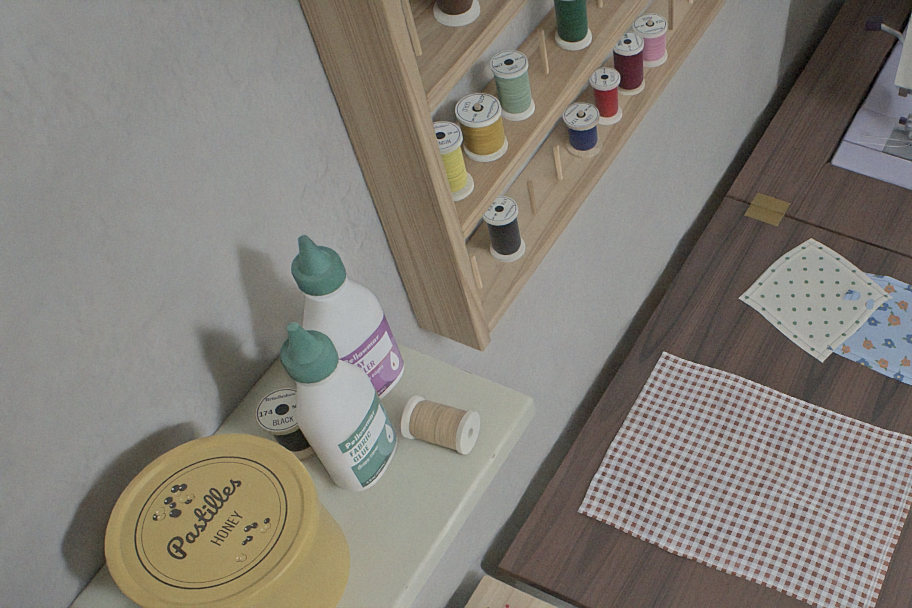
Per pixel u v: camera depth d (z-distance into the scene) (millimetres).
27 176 413
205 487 485
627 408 1156
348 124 583
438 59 568
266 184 546
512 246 758
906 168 1350
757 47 1300
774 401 1156
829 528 1066
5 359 437
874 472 1106
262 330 591
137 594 455
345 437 514
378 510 556
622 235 1103
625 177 1043
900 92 1273
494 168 671
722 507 1088
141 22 435
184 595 456
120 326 490
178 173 486
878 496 1092
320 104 562
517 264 766
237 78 498
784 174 1345
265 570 463
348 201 620
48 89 407
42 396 463
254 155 529
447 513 555
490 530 1079
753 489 1098
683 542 1067
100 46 421
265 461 492
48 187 424
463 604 1090
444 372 604
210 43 474
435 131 626
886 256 1269
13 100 396
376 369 570
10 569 486
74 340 467
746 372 1180
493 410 589
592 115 802
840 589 1038
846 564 1052
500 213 733
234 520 476
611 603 1034
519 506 1136
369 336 549
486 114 650
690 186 1266
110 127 441
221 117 498
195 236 513
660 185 1157
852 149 1370
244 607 458
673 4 887
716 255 1273
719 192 1403
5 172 404
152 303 503
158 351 520
